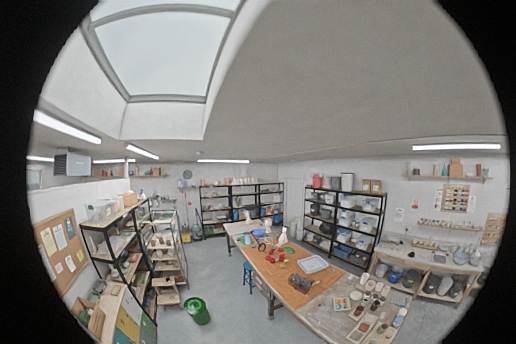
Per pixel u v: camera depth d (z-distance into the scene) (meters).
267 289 1.305
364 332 0.387
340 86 0.433
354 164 2.863
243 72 0.387
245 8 0.257
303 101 0.603
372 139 1.176
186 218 3.946
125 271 0.767
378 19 0.096
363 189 2.398
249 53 0.296
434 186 1.224
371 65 0.266
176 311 1.090
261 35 0.228
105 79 0.353
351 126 0.891
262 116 0.814
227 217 4.688
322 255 3.046
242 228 2.954
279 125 0.990
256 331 1.042
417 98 0.314
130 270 0.868
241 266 2.714
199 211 4.184
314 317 0.734
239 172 4.911
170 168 3.697
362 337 0.345
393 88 0.334
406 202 1.747
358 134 1.072
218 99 0.566
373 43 0.177
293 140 1.492
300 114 0.769
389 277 1.382
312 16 0.154
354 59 0.267
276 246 2.200
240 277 2.319
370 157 2.492
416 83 0.236
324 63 0.320
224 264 2.727
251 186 5.154
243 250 2.046
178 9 0.221
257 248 2.130
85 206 0.551
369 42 0.180
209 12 0.311
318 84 0.446
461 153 0.655
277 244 2.239
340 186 2.924
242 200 4.823
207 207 4.026
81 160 0.631
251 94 0.546
